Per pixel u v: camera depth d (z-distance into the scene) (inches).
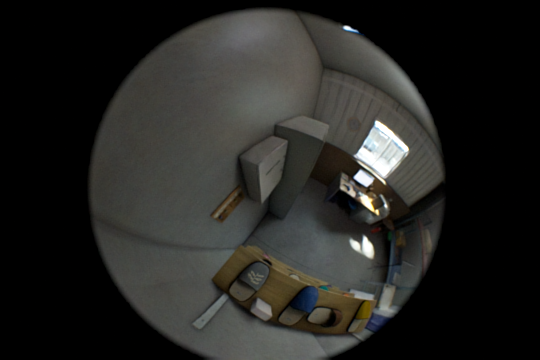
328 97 41.84
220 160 16.17
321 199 89.85
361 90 20.40
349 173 70.83
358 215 64.03
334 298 8.25
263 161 19.08
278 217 79.48
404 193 30.37
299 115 36.84
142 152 4.00
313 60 14.50
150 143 4.53
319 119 60.73
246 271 12.44
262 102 15.74
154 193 6.98
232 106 11.39
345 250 57.23
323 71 26.87
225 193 22.27
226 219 28.23
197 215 16.45
